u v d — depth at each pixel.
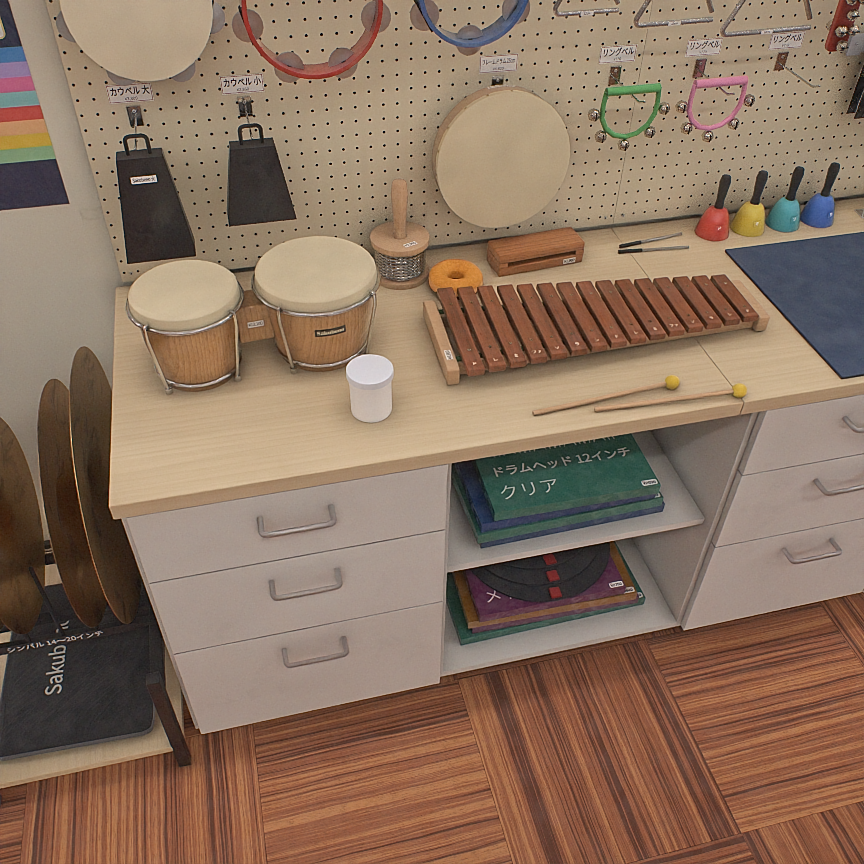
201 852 1.639
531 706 1.868
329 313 1.348
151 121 1.439
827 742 1.818
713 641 1.994
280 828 1.673
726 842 1.666
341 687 1.716
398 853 1.643
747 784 1.750
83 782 1.733
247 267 1.667
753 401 1.425
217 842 1.653
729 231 1.816
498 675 1.922
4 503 1.619
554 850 1.651
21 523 1.679
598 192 1.745
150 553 1.324
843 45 1.541
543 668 1.936
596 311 1.519
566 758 1.784
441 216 1.695
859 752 1.803
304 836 1.663
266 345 1.511
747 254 1.740
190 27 1.282
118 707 1.708
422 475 1.354
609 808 1.710
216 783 1.736
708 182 1.794
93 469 1.609
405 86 1.503
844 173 1.864
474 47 1.378
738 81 1.553
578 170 1.699
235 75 1.421
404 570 1.508
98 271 1.624
